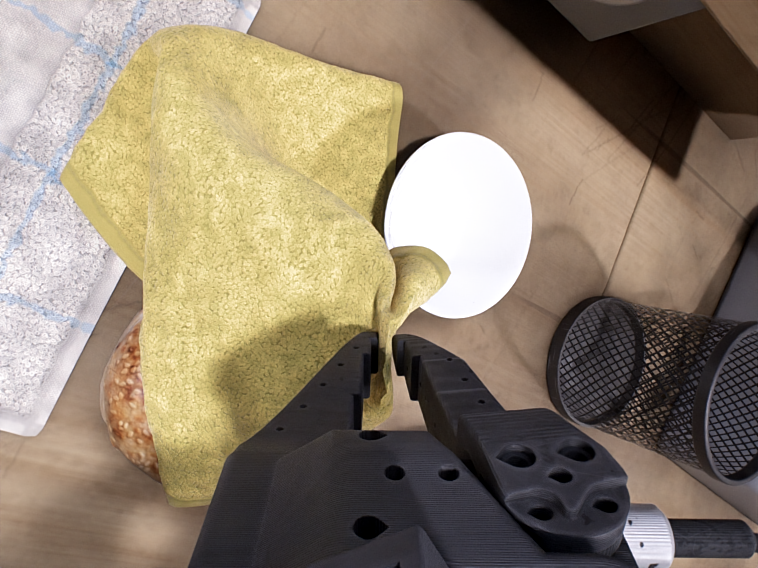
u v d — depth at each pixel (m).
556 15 0.322
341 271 0.177
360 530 0.081
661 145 0.382
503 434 0.098
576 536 0.080
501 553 0.075
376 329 0.170
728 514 0.479
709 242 0.422
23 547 0.217
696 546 0.097
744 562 0.502
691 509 0.449
